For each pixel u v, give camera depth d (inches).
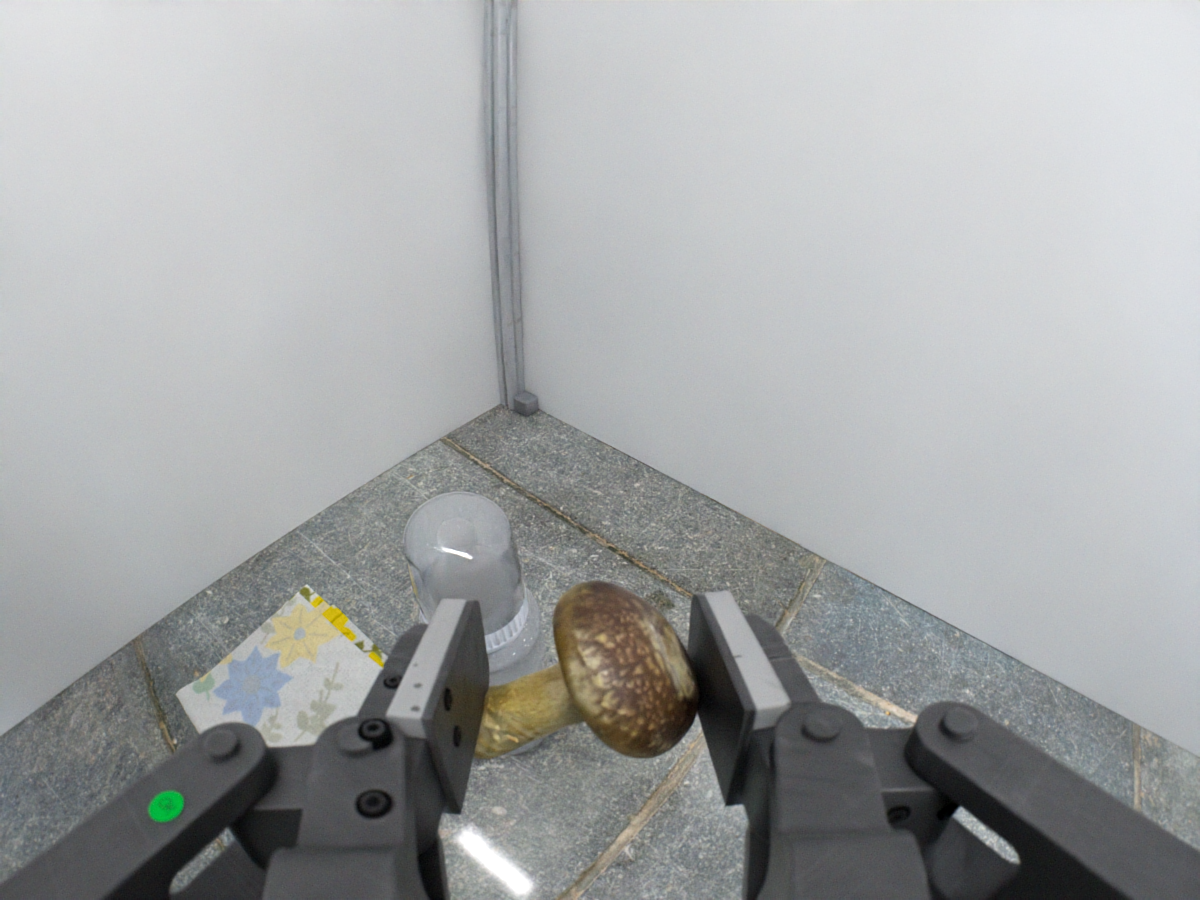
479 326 18.37
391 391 16.38
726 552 15.16
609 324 16.25
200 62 6.71
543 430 19.80
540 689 3.29
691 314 14.06
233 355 11.19
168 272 8.70
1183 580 6.56
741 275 12.43
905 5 6.18
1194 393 5.46
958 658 11.55
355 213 12.37
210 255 9.47
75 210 6.06
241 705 9.76
